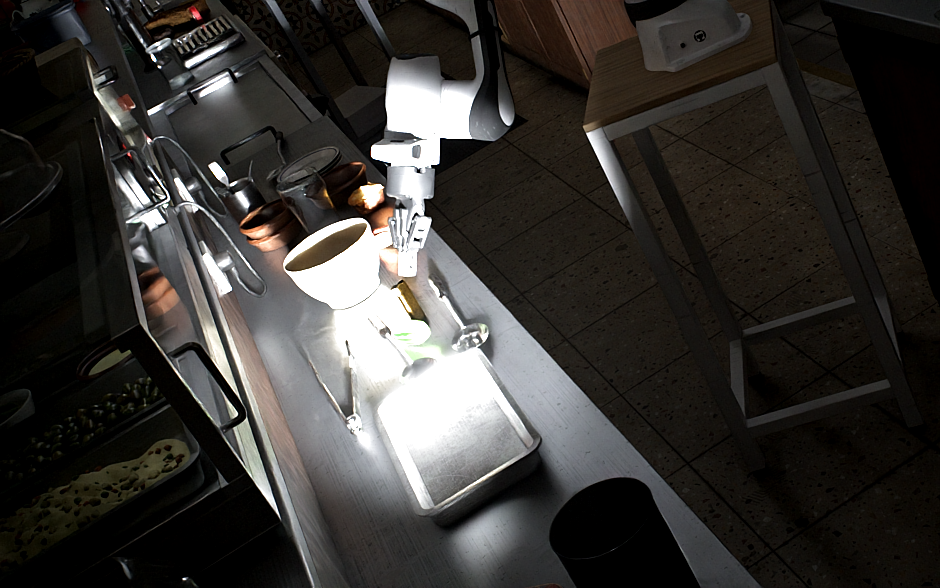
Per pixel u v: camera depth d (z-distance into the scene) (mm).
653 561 1171
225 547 1411
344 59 5903
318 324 2296
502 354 1939
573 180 4686
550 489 1610
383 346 2122
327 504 1794
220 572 1418
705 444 3086
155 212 2211
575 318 3842
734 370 3043
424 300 2202
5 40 4565
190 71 4388
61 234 2168
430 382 1893
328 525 1750
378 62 7051
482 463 1712
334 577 1512
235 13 5579
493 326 2024
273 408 1966
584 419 1707
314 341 2245
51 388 1855
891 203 3654
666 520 1472
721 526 2826
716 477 2969
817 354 3202
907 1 2418
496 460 1704
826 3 2596
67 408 1696
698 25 2534
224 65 4265
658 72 2580
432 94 2099
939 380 2937
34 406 1759
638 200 2592
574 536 1239
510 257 4368
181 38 4730
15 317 2139
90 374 1785
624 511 1252
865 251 3004
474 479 1689
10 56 2576
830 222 2577
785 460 2921
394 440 1809
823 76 4542
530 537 1548
